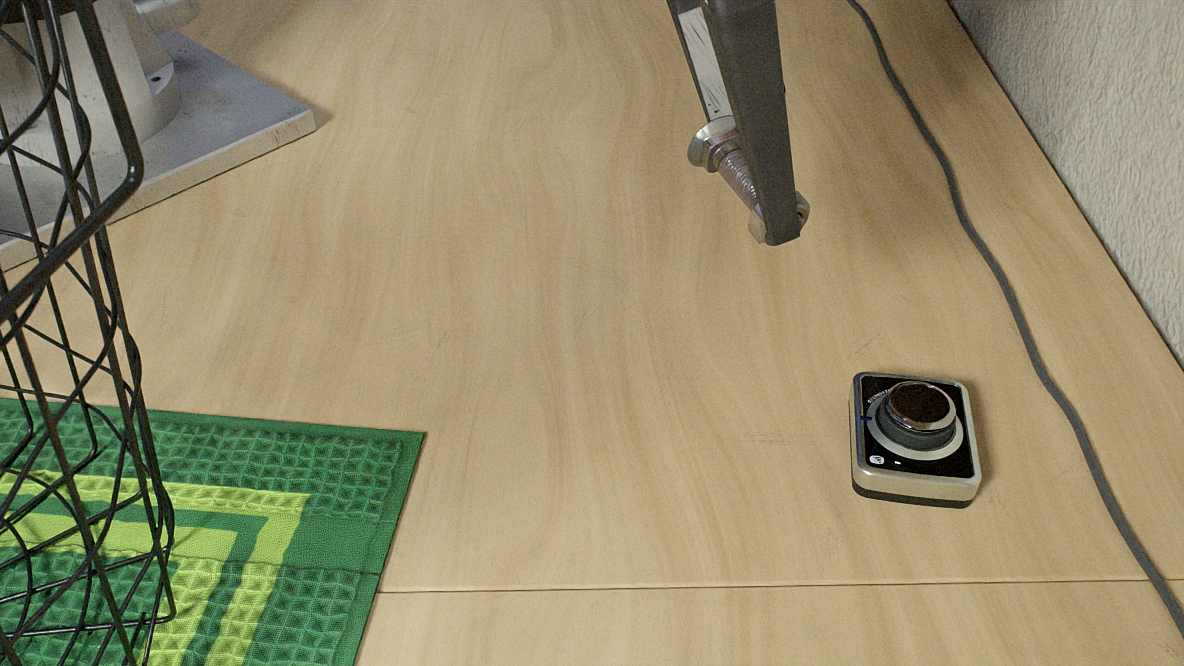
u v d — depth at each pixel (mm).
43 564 427
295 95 719
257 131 653
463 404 501
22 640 401
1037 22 707
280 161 658
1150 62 571
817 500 459
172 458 470
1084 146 645
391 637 407
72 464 467
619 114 704
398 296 560
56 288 563
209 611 411
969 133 689
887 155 668
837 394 508
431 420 493
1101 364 525
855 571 431
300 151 666
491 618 413
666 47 777
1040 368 516
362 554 432
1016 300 562
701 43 428
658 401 503
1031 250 595
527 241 597
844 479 468
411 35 788
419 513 452
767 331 542
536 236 601
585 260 585
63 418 488
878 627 412
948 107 714
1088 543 443
